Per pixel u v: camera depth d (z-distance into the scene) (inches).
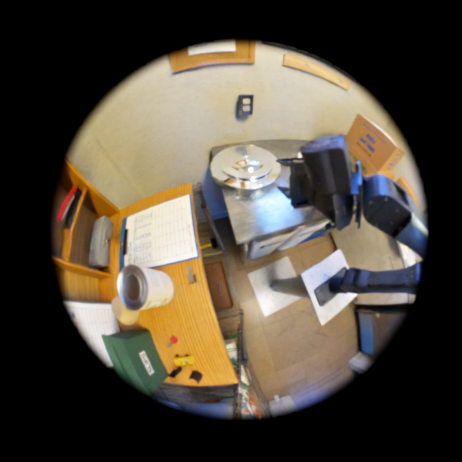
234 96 16.28
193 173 32.03
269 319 41.10
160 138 19.83
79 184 7.81
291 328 39.04
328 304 14.24
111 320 8.67
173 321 10.67
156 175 27.93
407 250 15.55
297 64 8.94
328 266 16.47
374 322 23.01
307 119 22.50
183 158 26.72
